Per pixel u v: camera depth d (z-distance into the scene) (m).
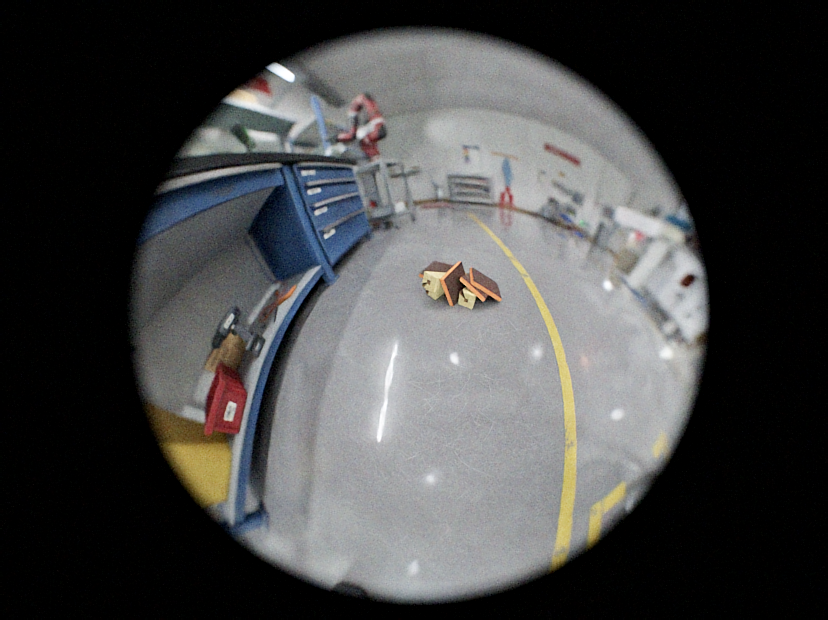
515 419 0.200
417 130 1.033
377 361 0.368
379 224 1.480
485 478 0.115
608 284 0.333
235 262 0.269
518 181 1.646
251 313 0.467
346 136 0.278
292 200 0.268
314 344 0.435
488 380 0.287
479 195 2.415
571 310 0.333
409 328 0.423
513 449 0.148
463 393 0.281
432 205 2.131
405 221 1.326
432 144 1.377
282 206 0.297
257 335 0.269
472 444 0.191
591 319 0.267
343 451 0.192
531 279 0.482
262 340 0.283
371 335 0.427
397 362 0.360
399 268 0.644
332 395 0.307
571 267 0.518
